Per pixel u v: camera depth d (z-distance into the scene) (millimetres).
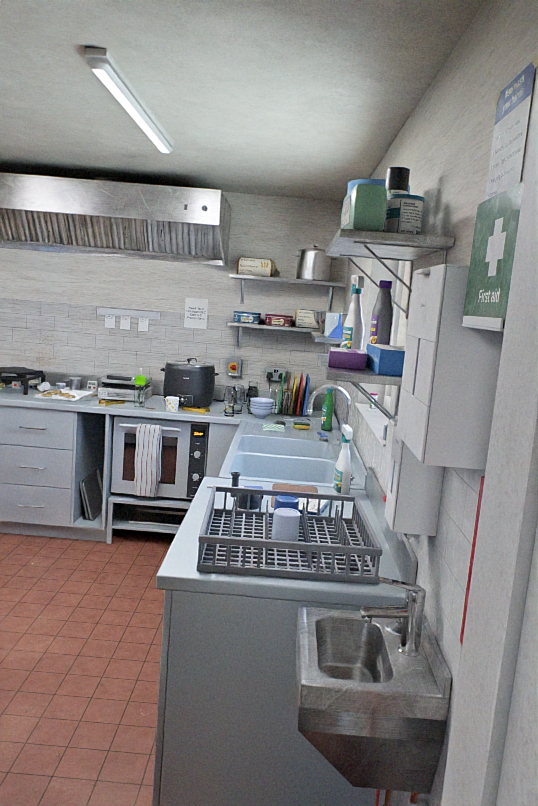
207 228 4419
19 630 3149
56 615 3320
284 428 3954
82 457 4350
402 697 1337
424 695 1340
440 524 1527
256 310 4706
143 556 4146
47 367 4805
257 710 1796
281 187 4225
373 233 1609
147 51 2022
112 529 4320
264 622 1758
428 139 2061
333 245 1847
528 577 525
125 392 4373
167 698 1798
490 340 1176
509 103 1264
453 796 628
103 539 4337
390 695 1337
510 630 532
